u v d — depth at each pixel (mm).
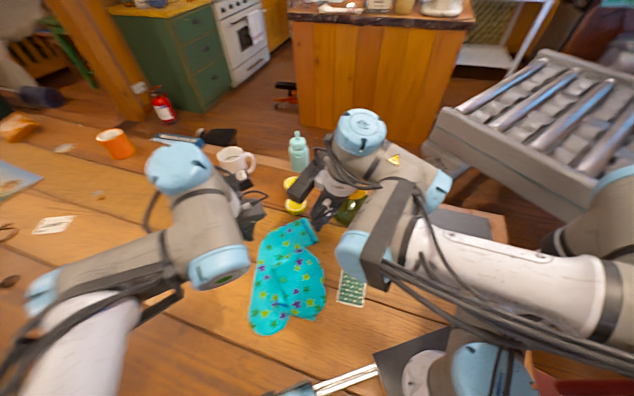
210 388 477
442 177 300
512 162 950
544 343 159
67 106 2862
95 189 852
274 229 712
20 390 182
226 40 2619
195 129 2460
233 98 2874
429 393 377
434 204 297
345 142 301
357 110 312
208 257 236
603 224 210
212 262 234
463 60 2845
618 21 2118
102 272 219
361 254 221
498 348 310
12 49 2838
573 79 1313
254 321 550
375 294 587
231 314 566
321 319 553
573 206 860
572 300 166
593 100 1122
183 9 2092
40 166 945
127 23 2150
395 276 204
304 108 2308
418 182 288
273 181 852
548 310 176
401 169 299
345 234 256
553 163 861
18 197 837
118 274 213
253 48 3097
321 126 2392
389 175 300
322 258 653
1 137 1087
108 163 944
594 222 221
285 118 2548
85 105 2865
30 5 3018
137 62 2432
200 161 268
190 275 238
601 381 599
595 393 608
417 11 1664
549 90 1174
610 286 157
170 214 768
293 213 725
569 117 1029
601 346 144
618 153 919
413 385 432
